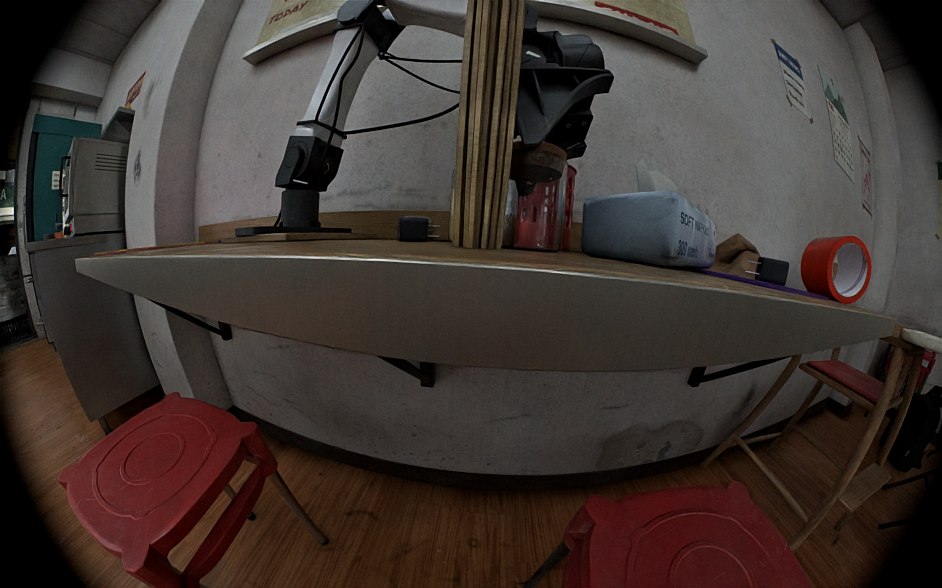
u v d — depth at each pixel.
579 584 0.149
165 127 0.266
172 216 0.381
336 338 0.067
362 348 0.067
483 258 0.066
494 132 0.120
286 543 0.308
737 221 0.402
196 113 0.349
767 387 0.512
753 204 0.385
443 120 0.401
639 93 0.357
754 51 0.248
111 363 0.280
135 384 0.375
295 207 0.276
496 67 0.109
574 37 0.186
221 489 0.150
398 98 0.390
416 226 0.255
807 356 0.475
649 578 0.104
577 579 0.156
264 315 0.067
